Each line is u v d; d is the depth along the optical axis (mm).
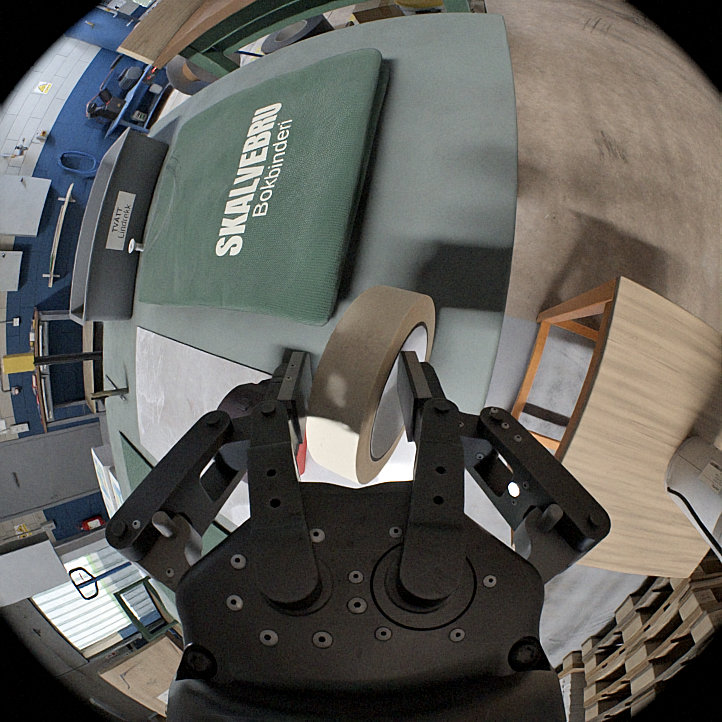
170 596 551
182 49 270
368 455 138
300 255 200
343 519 62
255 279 219
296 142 203
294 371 115
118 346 439
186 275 261
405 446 221
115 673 279
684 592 315
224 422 87
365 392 113
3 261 1032
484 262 189
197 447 76
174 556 52
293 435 102
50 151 1092
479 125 174
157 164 347
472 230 190
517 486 75
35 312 1382
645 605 498
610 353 256
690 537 179
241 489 304
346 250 217
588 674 474
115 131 1745
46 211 1410
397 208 210
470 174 184
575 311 426
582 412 279
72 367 2235
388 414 199
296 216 204
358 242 225
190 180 260
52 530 1723
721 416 171
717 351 175
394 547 55
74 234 1875
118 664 321
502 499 82
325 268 191
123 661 351
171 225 278
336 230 187
